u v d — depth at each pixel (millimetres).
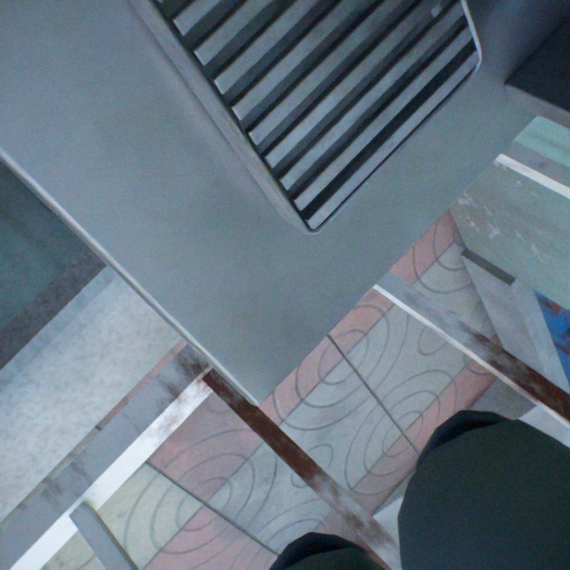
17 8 294
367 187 447
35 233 749
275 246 426
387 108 393
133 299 715
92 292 690
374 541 546
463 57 411
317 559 115
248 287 428
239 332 440
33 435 719
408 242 490
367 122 392
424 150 460
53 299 696
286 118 385
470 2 428
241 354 449
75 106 325
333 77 390
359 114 384
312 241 441
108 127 337
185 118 357
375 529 550
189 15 308
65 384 714
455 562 87
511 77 474
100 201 351
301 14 338
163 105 348
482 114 476
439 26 388
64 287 698
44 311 693
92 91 326
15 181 799
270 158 364
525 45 470
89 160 339
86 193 346
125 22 321
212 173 380
